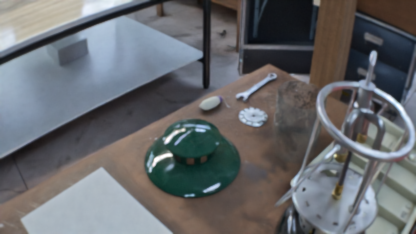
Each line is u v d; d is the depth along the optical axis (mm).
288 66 2397
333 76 1028
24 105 1982
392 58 2008
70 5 1797
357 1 950
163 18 3718
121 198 663
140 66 2335
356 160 724
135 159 753
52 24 1575
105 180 699
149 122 2254
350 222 389
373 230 587
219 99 909
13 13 1791
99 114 2322
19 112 1923
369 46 2102
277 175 717
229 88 980
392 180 660
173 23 3595
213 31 3423
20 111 1932
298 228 475
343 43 986
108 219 621
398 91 2062
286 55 2351
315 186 471
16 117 1883
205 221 626
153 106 2395
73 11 1708
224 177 696
